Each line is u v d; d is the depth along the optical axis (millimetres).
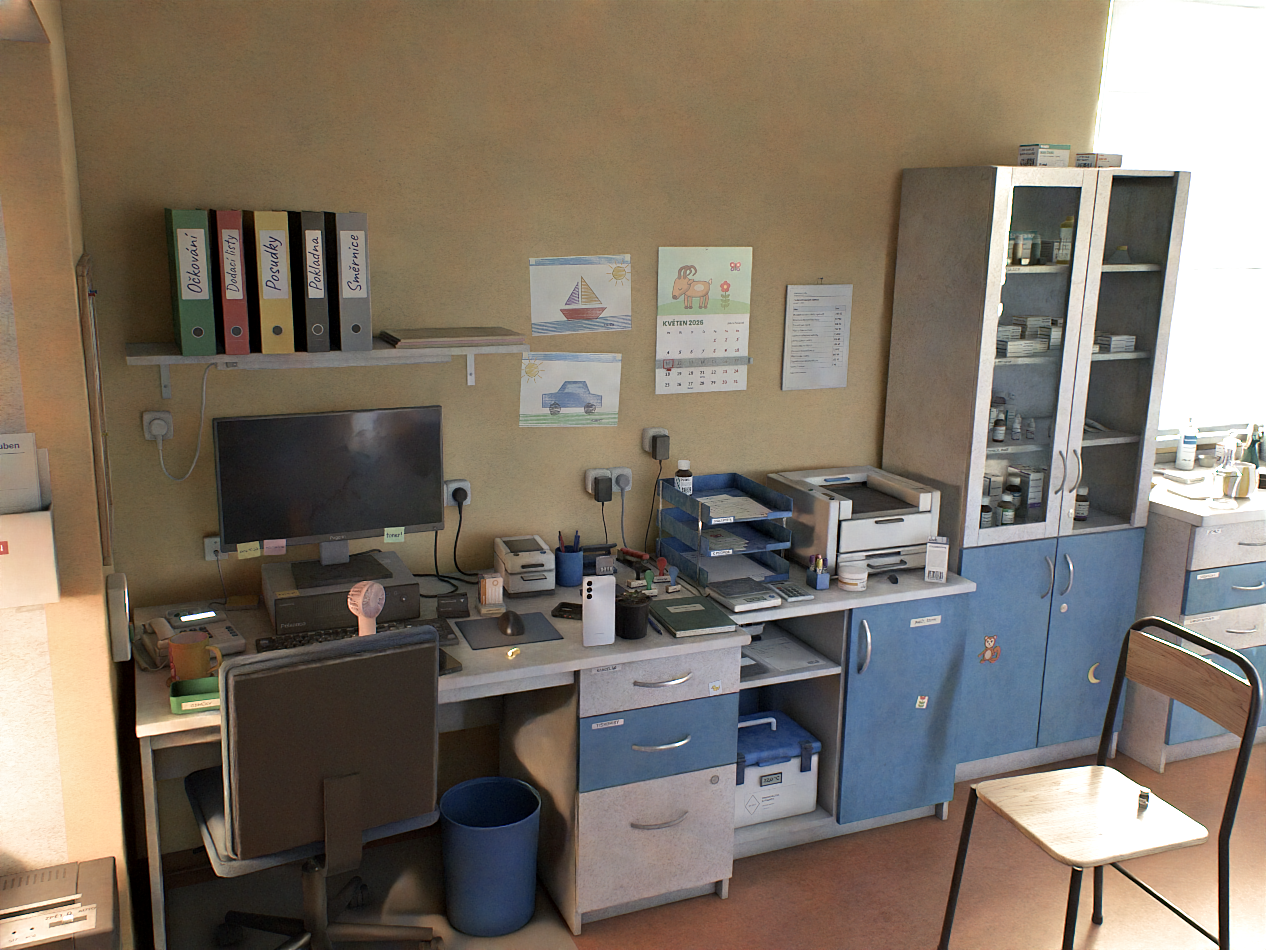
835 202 3444
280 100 2788
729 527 3340
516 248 3092
